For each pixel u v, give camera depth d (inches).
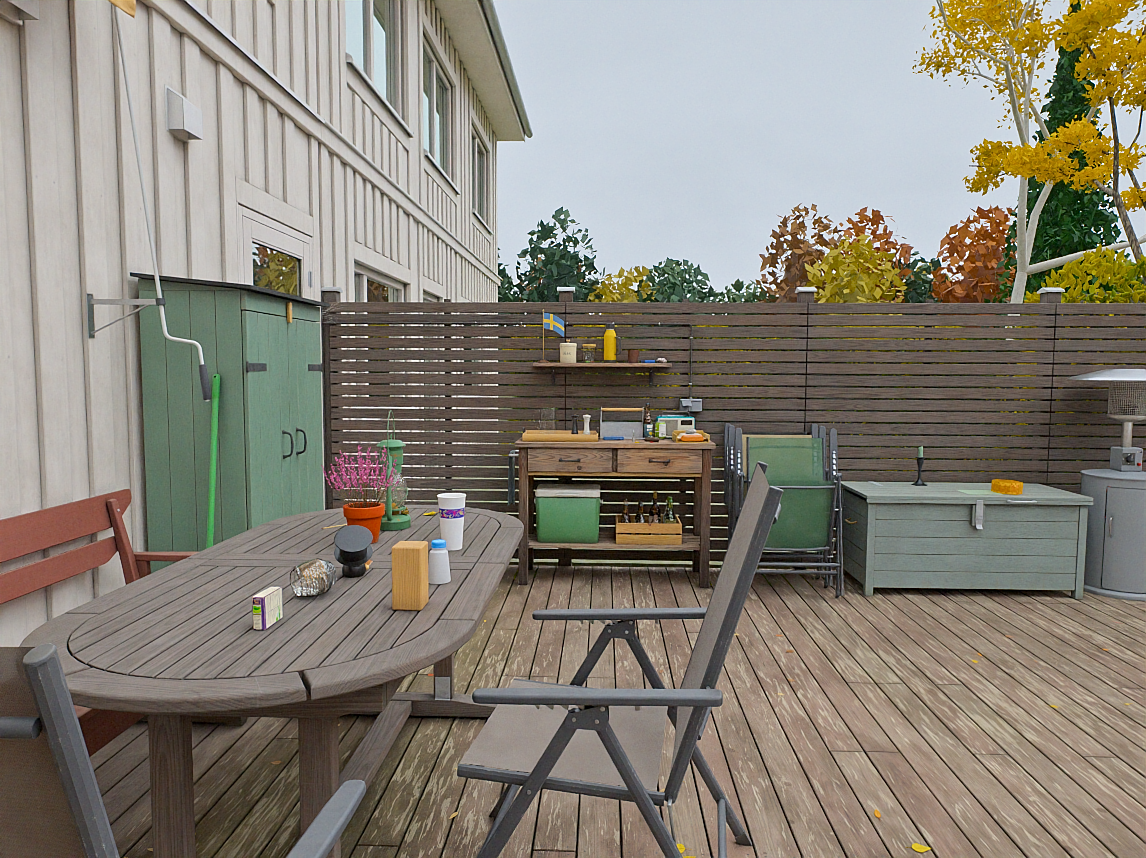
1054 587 176.86
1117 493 177.06
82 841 27.68
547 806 91.73
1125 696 123.82
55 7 104.47
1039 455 196.99
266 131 168.49
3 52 95.52
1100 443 196.22
